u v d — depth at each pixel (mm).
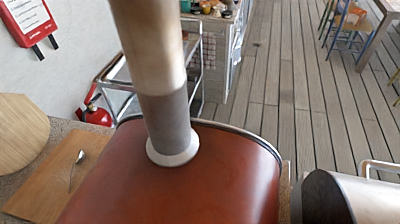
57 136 959
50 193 765
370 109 2312
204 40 1827
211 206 444
